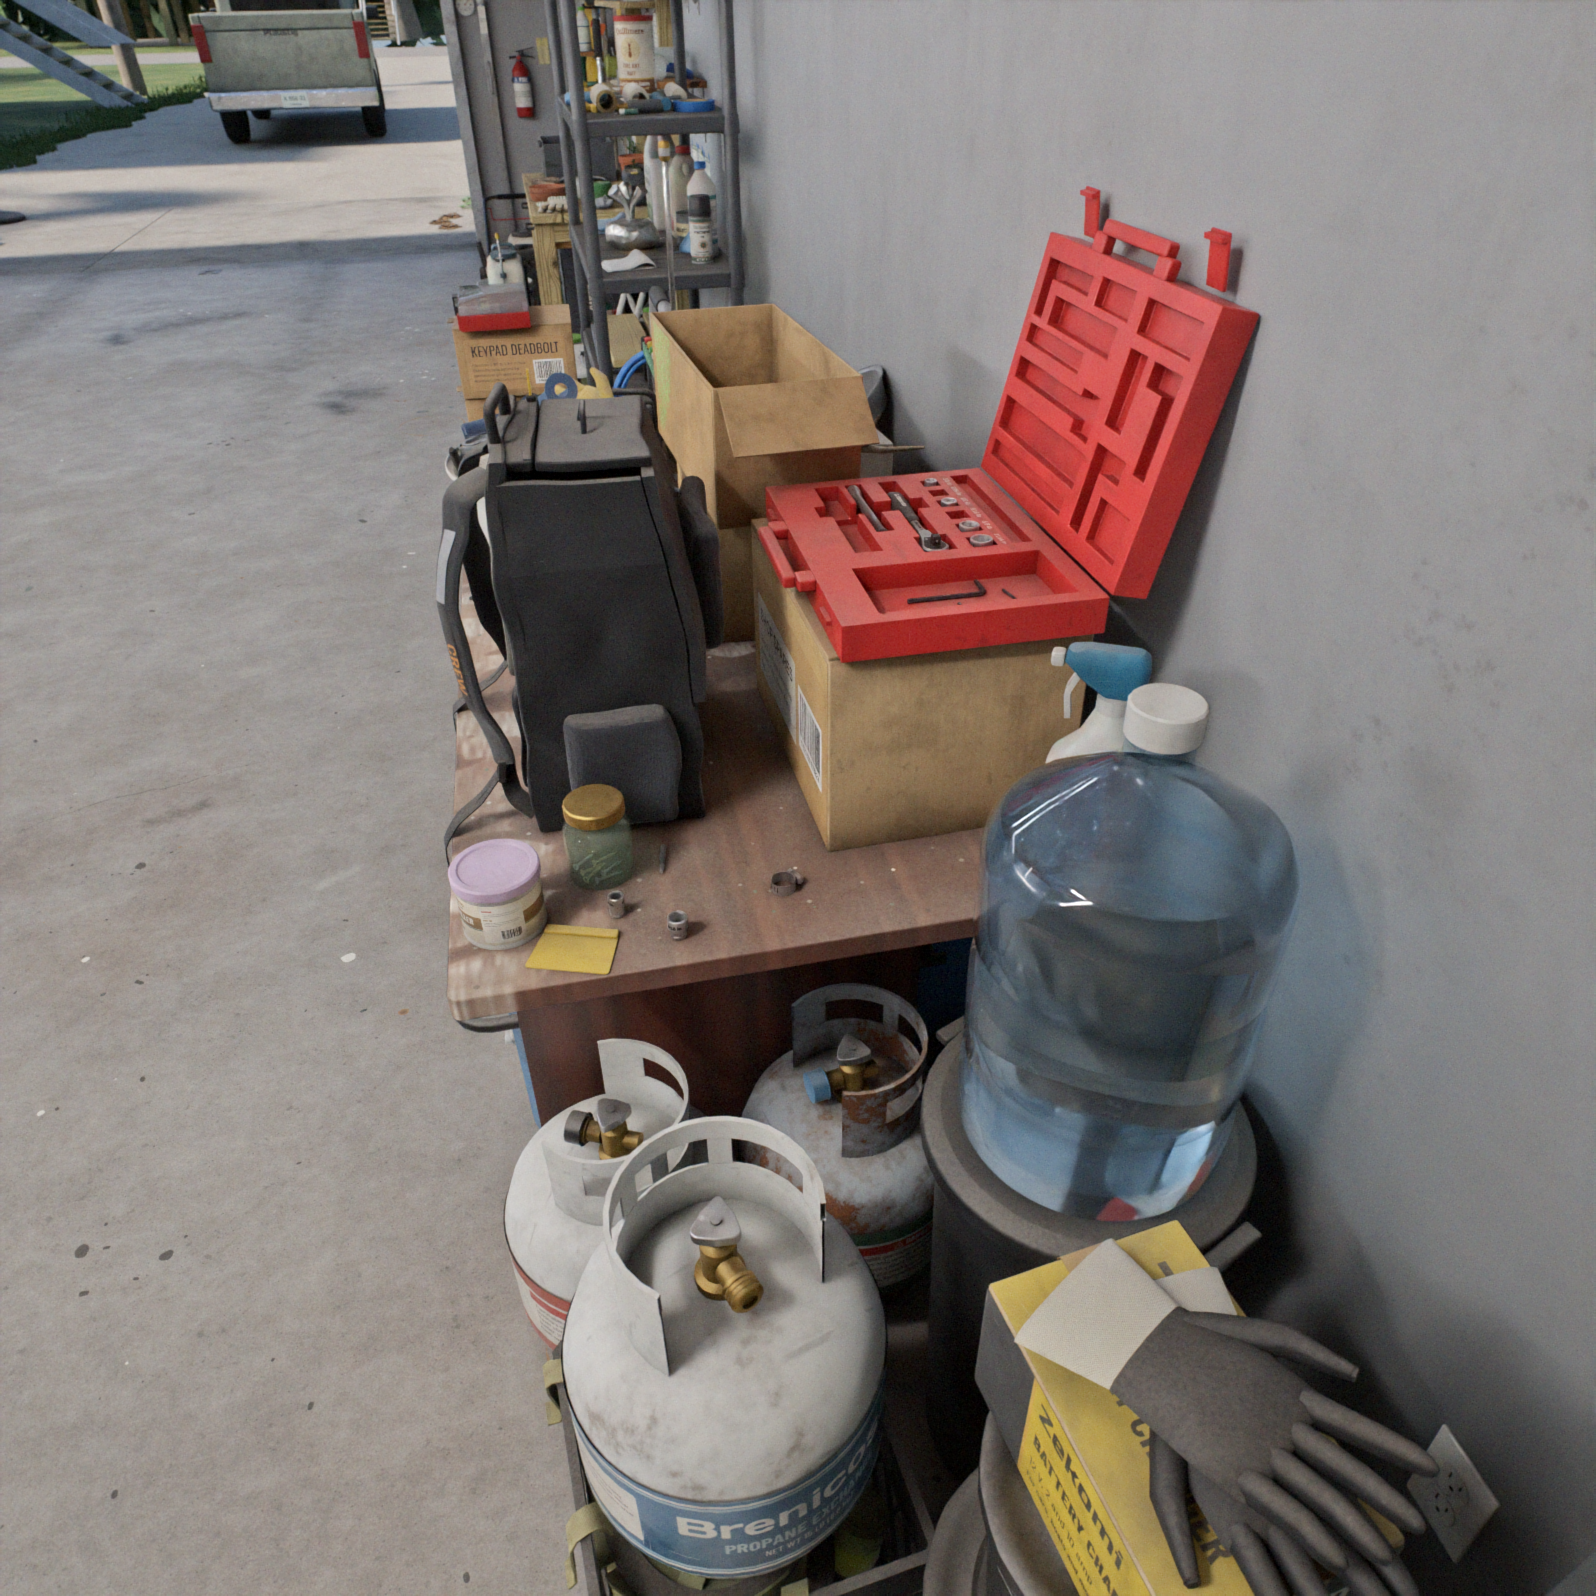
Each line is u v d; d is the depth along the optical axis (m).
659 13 4.068
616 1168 1.339
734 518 1.543
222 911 2.411
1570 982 0.830
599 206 4.388
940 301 1.905
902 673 1.227
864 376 2.328
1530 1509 0.942
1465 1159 0.961
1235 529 1.164
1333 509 1.013
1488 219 0.810
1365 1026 1.067
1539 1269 0.897
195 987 2.227
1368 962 1.050
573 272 5.189
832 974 1.647
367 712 3.070
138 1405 1.567
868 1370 1.053
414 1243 1.764
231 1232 1.784
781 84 2.768
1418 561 0.921
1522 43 0.764
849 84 2.235
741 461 1.502
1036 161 1.490
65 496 4.435
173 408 5.366
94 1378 1.598
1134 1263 0.864
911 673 1.230
